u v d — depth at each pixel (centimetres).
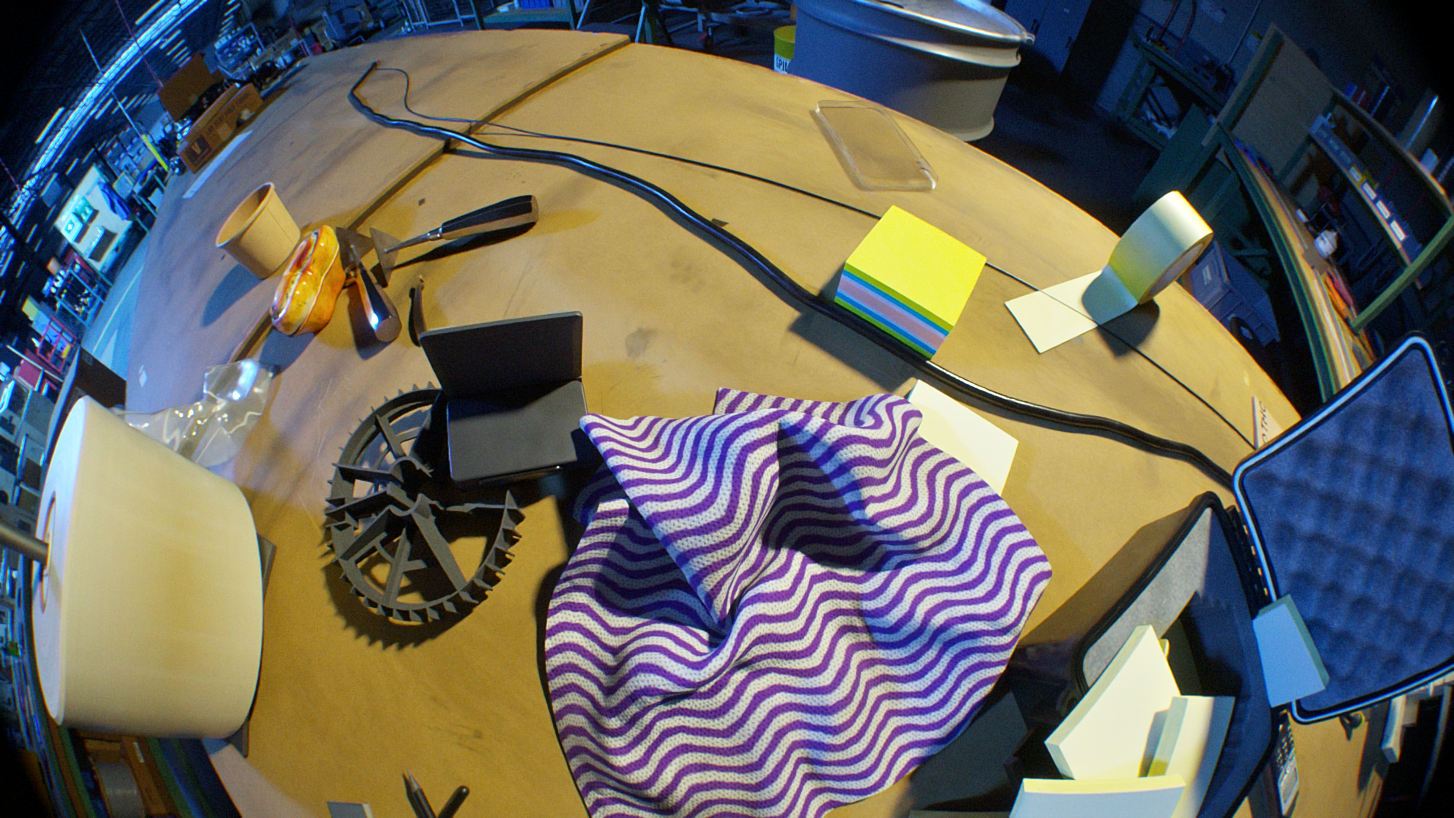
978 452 24.0
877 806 17.0
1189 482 23.7
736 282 30.3
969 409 26.3
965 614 19.1
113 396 95.6
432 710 18.5
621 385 26.9
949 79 77.3
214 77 96.5
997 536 21.1
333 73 69.1
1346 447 8.1
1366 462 6.6
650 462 21.8
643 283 30.3
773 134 38.6
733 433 20.4
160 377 27.2
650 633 19.7
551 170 36.6
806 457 21.2
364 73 60.8
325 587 20.9
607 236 32.4
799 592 20.4
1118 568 18.9
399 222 35.0
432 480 22.6
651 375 27.2
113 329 168.8
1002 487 23.1
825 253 31.6
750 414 20.6
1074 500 23.7
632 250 31.7
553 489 24.2
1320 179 54.5
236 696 14.0
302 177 41.2
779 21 200.5
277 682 17.4
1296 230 49.7
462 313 29.6
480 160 38.5
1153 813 7.6
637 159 36.8
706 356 27.8
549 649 19.8
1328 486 9.2
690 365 27.5
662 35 210.7
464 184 36.7
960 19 73.9
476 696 19.2
